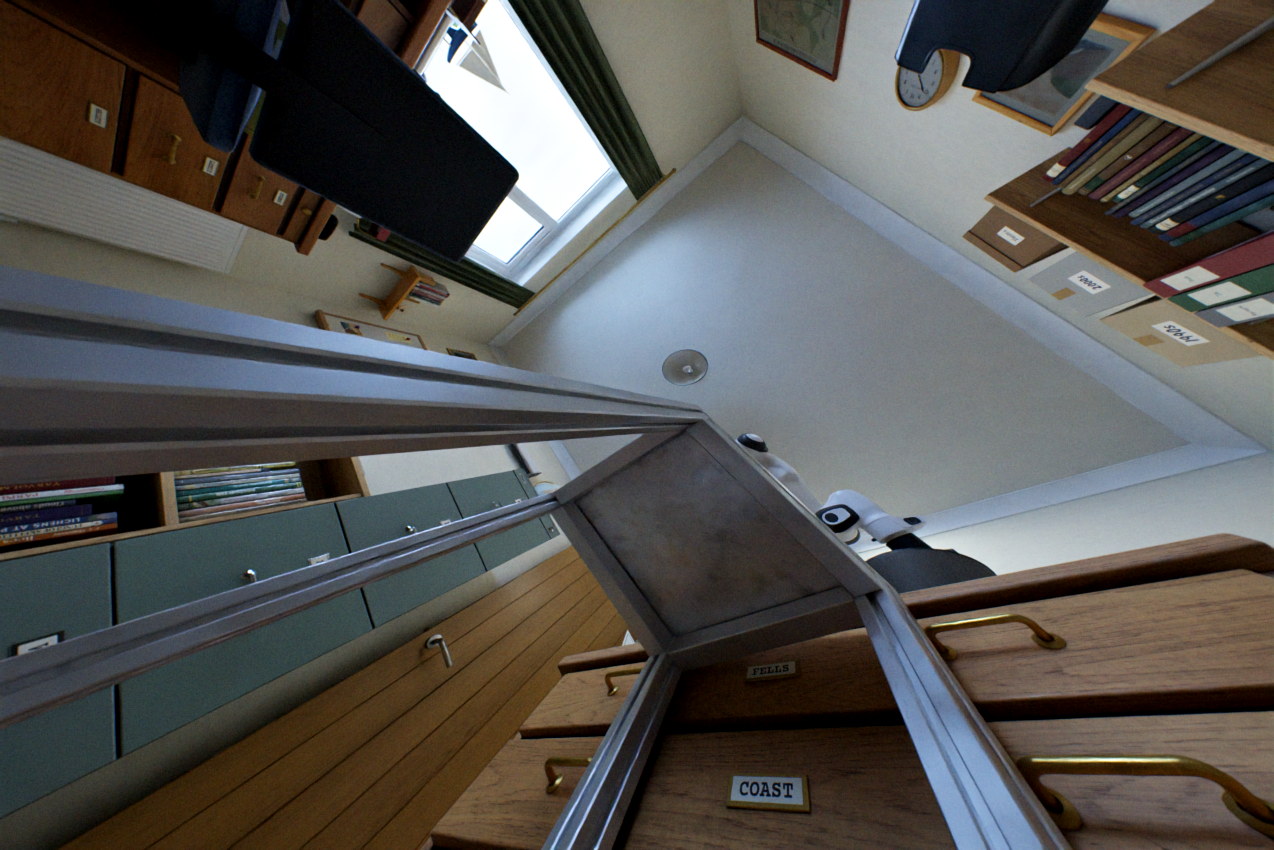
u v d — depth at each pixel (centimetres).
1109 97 64.3
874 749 24.5
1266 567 26.1
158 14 49.8
